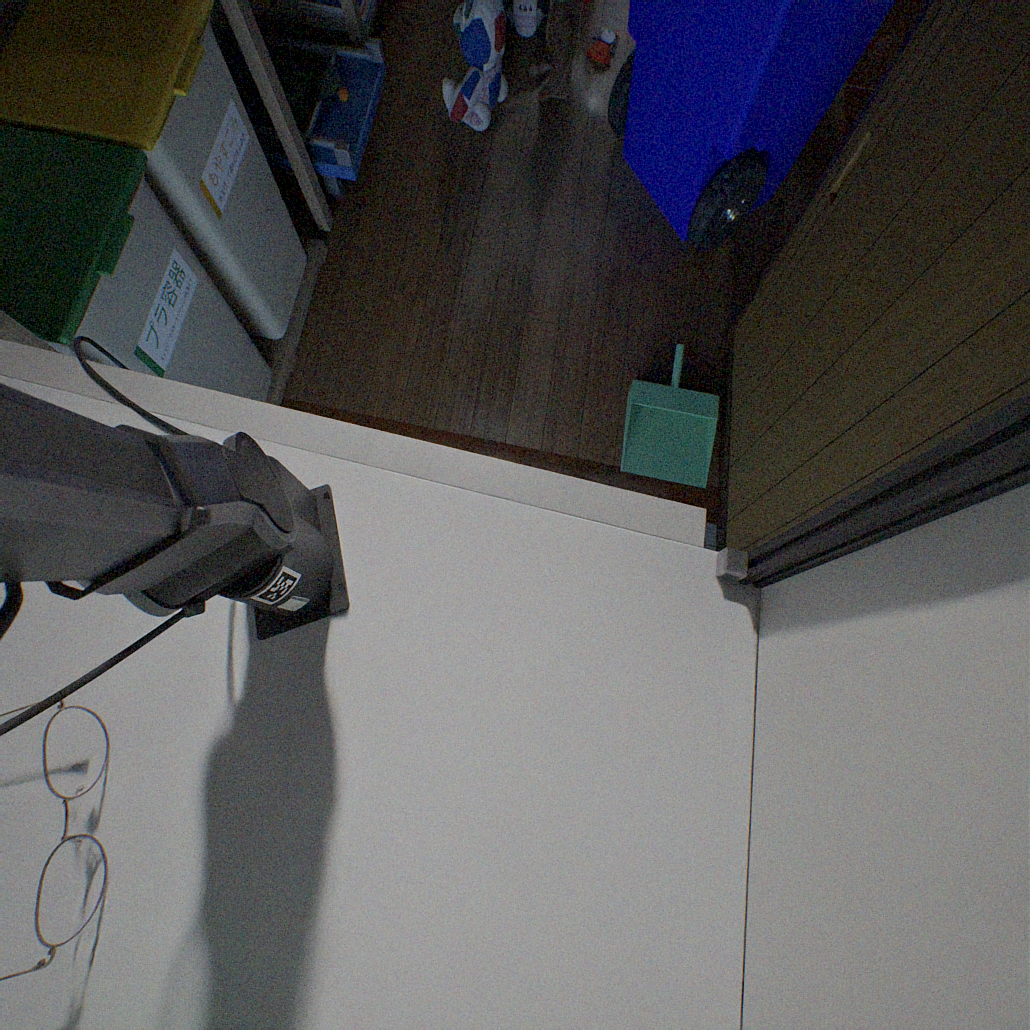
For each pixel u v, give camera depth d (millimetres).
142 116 815
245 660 379
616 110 1414
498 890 341
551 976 328
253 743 364
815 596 316
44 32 864
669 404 1249
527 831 350
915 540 239
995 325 498
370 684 375
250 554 272
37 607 389
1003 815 177
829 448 762
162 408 436
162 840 349
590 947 332
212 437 425
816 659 304
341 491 413
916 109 666
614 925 336
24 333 662
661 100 1263
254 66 1075
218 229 1015
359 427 431
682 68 1150
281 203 1225
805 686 311
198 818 352
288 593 337
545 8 1577
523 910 338
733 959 331
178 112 871
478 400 1325
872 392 677
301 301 1362
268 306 1235
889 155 712
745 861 345
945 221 586
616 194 1496
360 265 1433
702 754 362
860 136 795
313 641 383
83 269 740
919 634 228
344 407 1320
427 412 1316
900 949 211
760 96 1029
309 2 1483
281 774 359
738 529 1064
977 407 506
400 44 1654
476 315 1391
